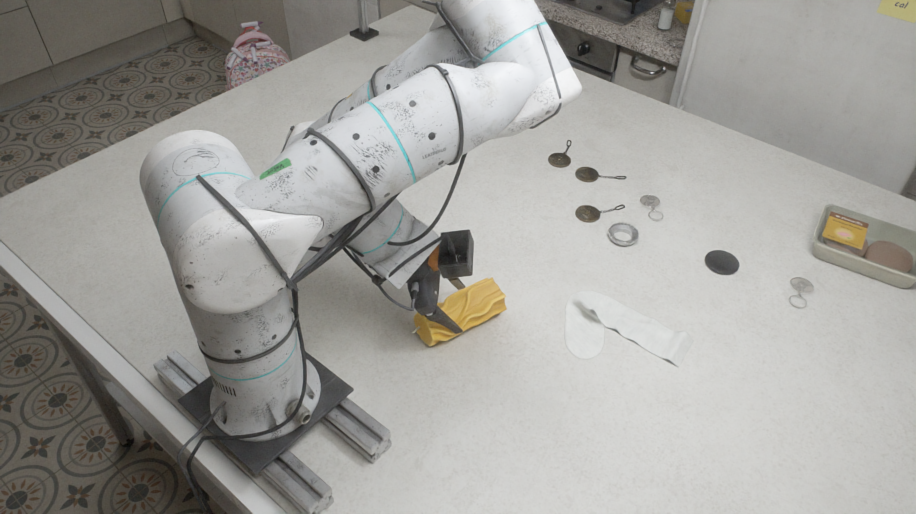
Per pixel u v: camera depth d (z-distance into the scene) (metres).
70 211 1.395
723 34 1.680
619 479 0.990
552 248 1.338
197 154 0.746
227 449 1.014
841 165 1.656
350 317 1.202
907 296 1.260
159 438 1.740
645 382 1.113
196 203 0.690
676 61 1.850
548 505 0.960
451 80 0.743
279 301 0.865
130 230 1.356
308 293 1.242
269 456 0.956
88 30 3.291
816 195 1.470
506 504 0.960
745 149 1.589
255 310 0.830
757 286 1.272
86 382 1.754
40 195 1.430
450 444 1.026
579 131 1.632
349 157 0.715
